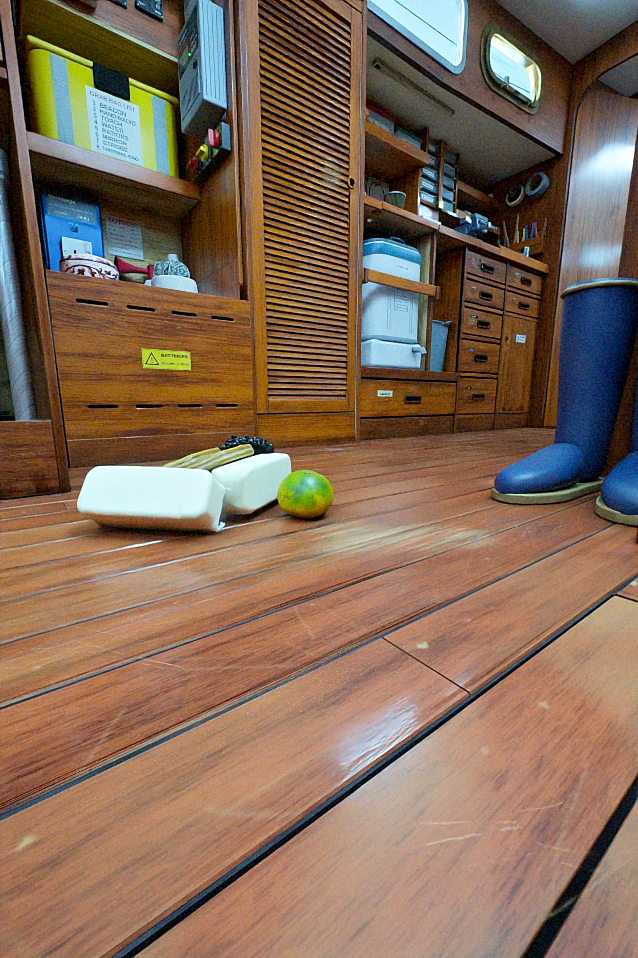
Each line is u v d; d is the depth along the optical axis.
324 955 0.123
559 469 0.662
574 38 1.955
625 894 0.138
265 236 1.284
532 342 2.372
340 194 1.429
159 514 0.477
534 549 0.457
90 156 1.214
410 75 1.662
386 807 0.168
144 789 0.176
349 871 0.145
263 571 0.404
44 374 0.732
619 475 0.589
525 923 0.131
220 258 1.356
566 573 0.394
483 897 0.138
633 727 0.209
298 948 0.125
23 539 0.493
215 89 1.172
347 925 0.130
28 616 0.317
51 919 0.131
